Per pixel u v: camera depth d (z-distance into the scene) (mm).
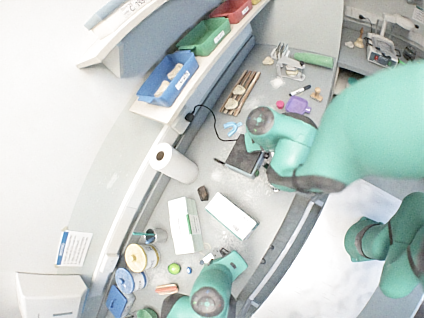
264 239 622
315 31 722
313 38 776
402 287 139
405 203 232
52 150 360
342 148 153
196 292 272
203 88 807
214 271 345
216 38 493
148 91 509
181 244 629
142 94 495
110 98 480
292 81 836
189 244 619
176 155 660
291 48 931
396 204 458
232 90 921
